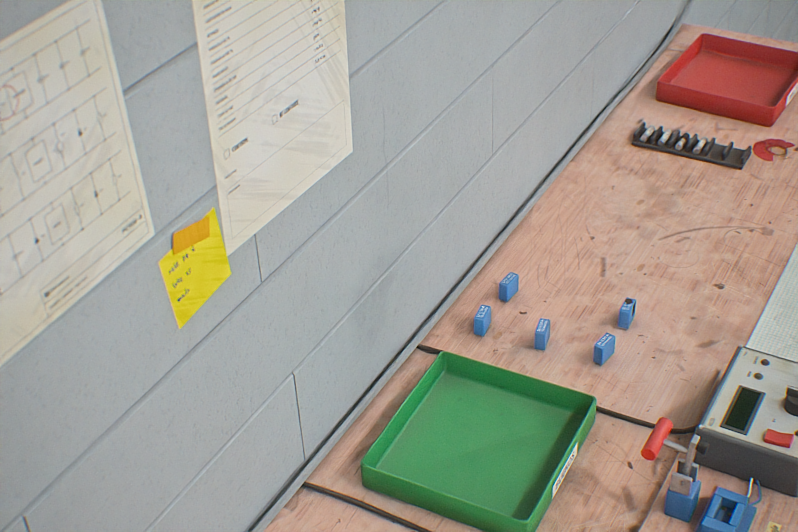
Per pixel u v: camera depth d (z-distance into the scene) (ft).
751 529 3.759
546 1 4.973
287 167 3.492
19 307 2.648
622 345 4.568
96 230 2.809
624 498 3.939
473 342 4.624
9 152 2.495
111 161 2.790
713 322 4.653
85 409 2.965
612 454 4.104
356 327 4.206
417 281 4.570
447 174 4.547
